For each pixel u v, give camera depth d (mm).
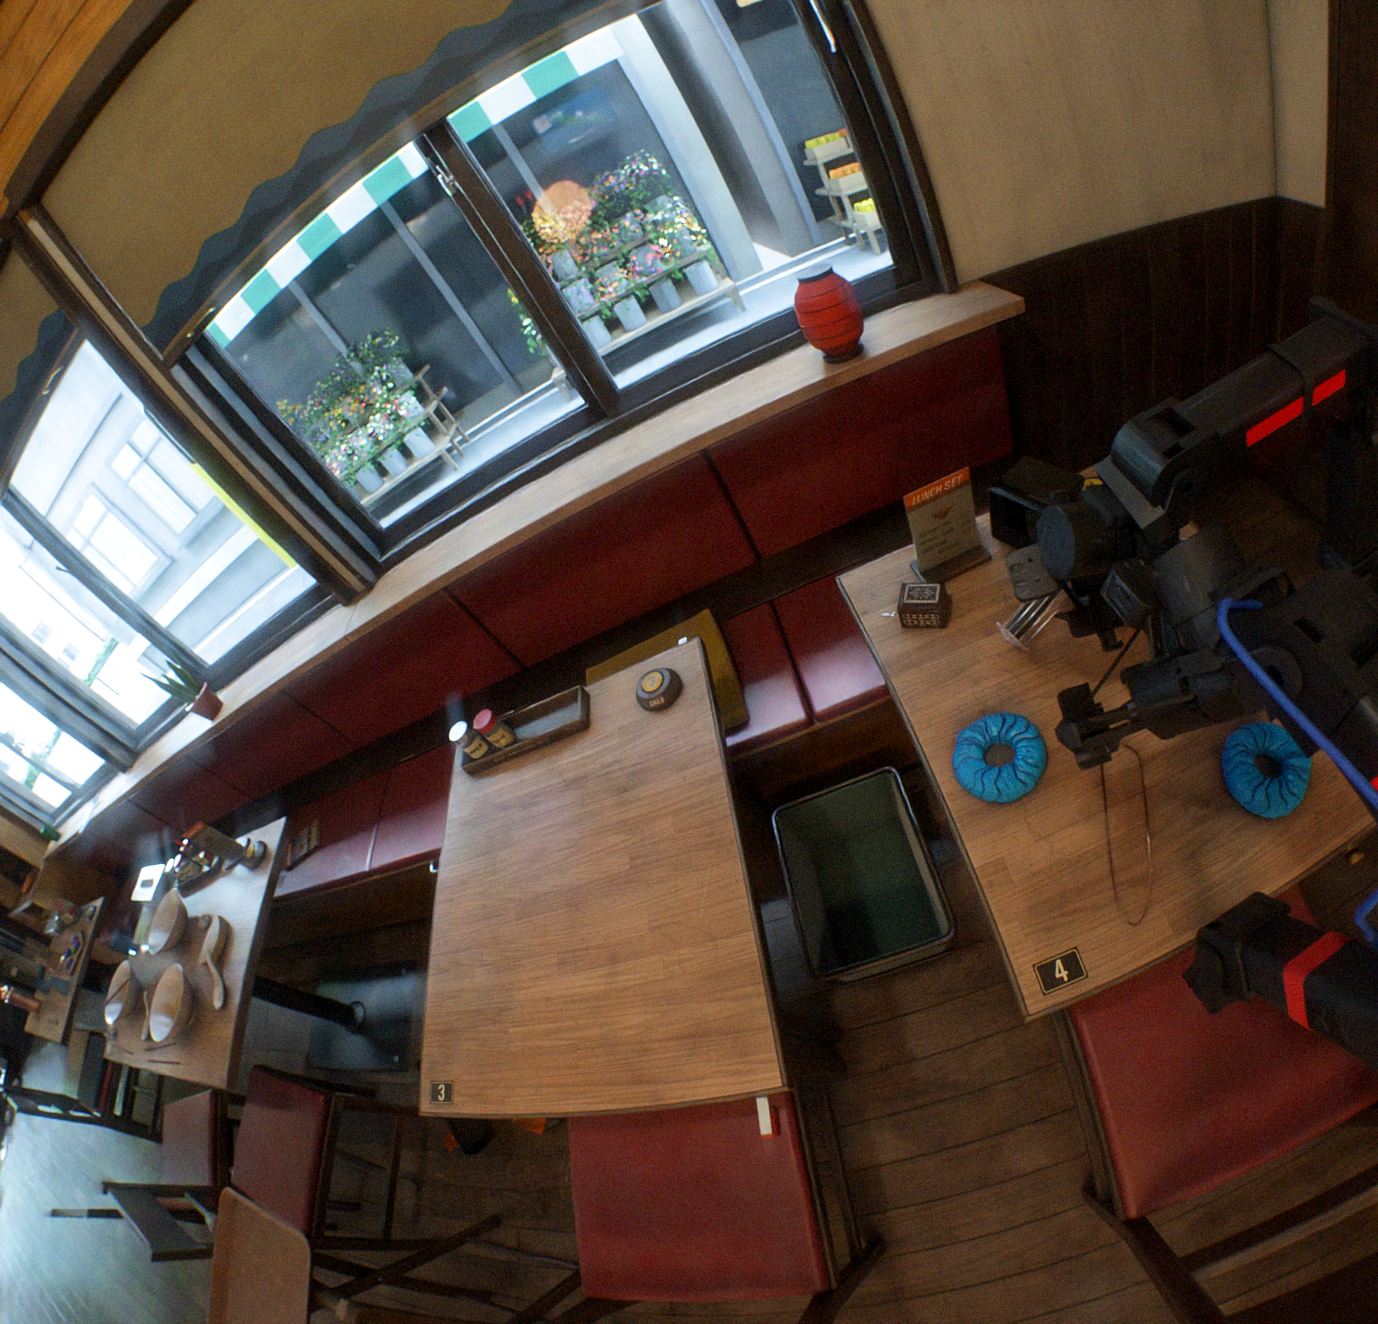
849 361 928
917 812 1298
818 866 1292
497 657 1468
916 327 910
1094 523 377
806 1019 859
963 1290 595
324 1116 951
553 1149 1113
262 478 1048
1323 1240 312
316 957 1888
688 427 1029
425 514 1288
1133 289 939
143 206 610
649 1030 601
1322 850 351
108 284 682
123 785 1630
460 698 1562
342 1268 646
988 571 788
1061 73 624
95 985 1694
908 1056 963
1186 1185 354
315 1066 1531
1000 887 530
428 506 1275
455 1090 637
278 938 1861
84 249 617
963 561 807
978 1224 676
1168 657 309
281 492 1086
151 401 871
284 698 1485
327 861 1526
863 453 1165
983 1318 538
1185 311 962
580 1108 565
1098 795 531
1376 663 143
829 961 1069
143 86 459
